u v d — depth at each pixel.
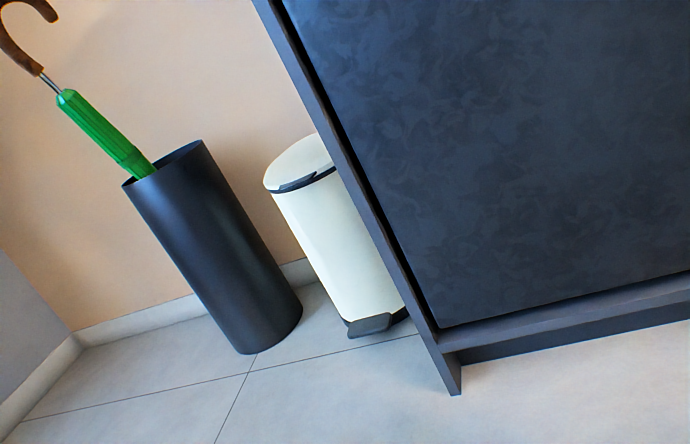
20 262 1.520
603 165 0.540
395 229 0.634
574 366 0.701
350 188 0.616
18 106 1.232
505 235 0.607
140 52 1.094
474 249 0.625
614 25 0.471
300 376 0.982
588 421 0.619
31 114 1.236
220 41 1.045
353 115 0.571
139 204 0.990
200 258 1.024
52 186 1.340
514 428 0.660
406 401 0.794
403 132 0.568
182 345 1.347
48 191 1.352
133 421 1.122
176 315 1.476
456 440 0.686
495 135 0.548
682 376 0.611
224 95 1.104
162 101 1.143
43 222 1.414
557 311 0.660
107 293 1.507
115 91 1.155
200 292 1.076
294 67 0.555
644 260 0.585
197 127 1.158
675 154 0.518
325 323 1.110
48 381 1.506
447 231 0.620
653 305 0.610
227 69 1.073
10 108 1.240
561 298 0.635
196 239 1.007
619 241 0.580
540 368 0.726
